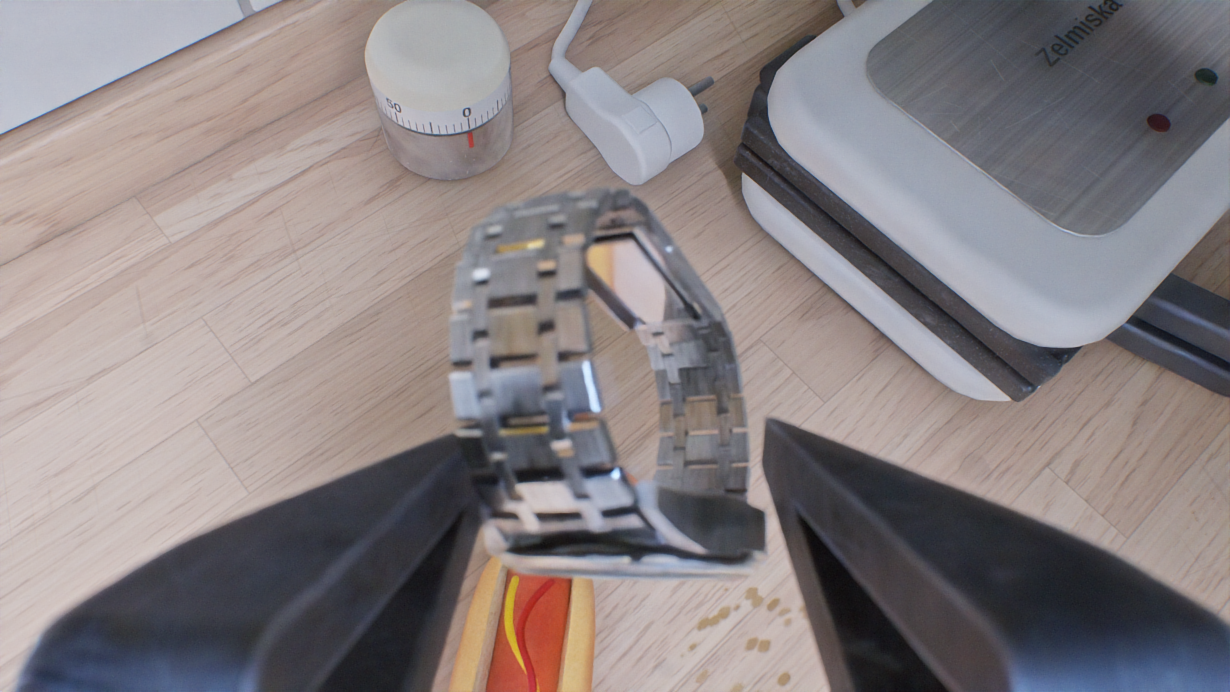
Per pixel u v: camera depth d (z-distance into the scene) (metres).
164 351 0.357
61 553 0.319
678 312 0.161
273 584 0.080
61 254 0.374
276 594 0.078
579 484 0.108
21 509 0.325
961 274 0.306
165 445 0.339
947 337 0.337
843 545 0.106
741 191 0.415
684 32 0.459
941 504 0.099
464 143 0.382
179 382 0.351
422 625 0.114
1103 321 0.295
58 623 0.072
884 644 0.111
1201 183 0.322
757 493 0.348
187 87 0.366
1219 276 0.412
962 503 0.099
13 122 0.334
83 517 0.325
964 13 0.352
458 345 0.110
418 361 0.363
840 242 0.351
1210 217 0.318
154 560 0.084
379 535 0.094
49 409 0.343
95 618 0.073
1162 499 0.359
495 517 0.118
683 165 0.420
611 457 0.106
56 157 0.348
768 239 0.404
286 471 0.338
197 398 0.349
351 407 0.352
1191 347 0.336
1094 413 0.375
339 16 0.393
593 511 0.112
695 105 0.394
